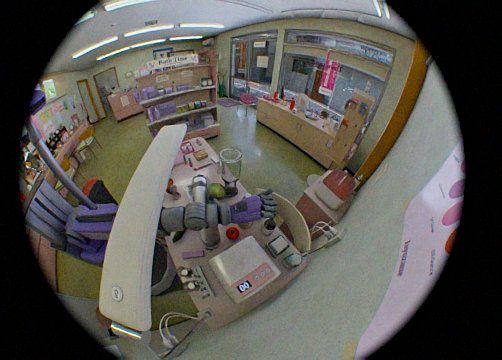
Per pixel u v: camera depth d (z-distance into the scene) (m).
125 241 0.100
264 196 0.396
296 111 2.108
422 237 0.058
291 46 1.836
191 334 0.146
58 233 0.199
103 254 0.341
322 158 1.963
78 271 0.554
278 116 2.421
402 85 0.704
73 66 1.032
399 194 0.196
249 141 2.452
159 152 0.205
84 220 0.268
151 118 1.612
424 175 0.114
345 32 0.929
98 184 0.999
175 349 0.078
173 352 0.068
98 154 2.058
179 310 0.695
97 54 1.416
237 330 0.220
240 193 0.742
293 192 1.684
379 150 0.635
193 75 1.744
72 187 0.321
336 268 0.240
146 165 0.181
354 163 1.872
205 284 0.391
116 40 1.293
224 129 2.736
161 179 0.166
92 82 2.545
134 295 0.065
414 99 0.287
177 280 0.829
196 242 0.536
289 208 0.667
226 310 0.342
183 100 1.943
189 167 0.862
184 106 1.842
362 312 0.064
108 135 2.666
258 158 2.122
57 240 0.179
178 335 0.296
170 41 3.243
